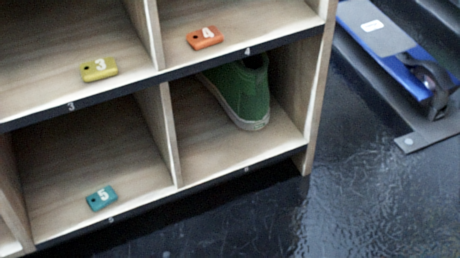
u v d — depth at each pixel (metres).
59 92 0.639
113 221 0.832
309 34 0.722
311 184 0.971
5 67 0.675
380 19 1.189
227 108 0.942
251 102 0.880
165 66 0.658
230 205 0.945
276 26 0.716
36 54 0.691
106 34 0.716
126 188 0.856
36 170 0.888
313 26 0.714
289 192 0.960
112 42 0.704
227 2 0.759
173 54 0.682
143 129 0.945
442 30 1.273
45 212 0.829
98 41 0.706
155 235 0.907
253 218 0.924
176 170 0.813
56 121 0.966
